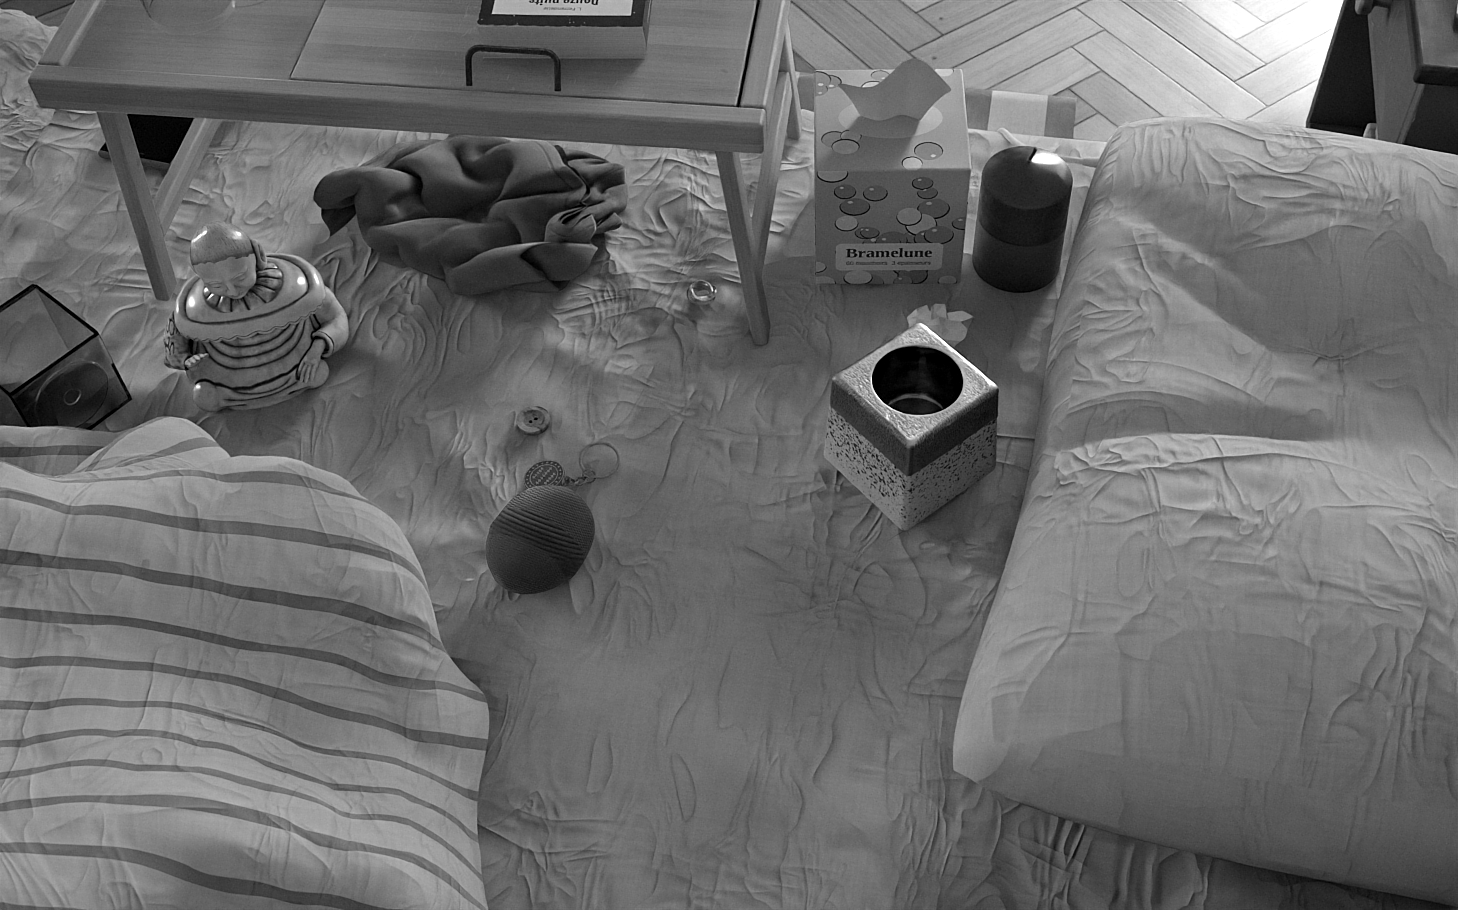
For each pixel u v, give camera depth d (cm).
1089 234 117.8
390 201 131.7
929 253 127.0
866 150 121.6
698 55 110.7
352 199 132.9
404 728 100.3
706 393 123.6
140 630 93.1
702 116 106.5
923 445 108.3
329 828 88.9
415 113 108.5
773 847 101.0
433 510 117.4
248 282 116.7
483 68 110.3
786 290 129.9
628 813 102.7
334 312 124.1
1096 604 94.6
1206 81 227.2
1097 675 92.6
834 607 111.6
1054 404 108.6
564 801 103.1
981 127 221.7
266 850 85.3
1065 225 126.3
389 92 108.7
